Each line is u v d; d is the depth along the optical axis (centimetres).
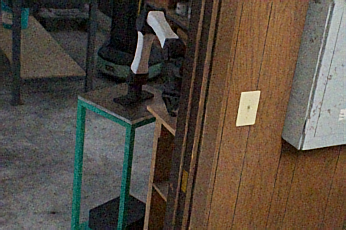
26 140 385.4
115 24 500.5
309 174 209.8
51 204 323.3
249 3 164.5
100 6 711.1
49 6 430.5
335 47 174.3
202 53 165.5
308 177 210.2
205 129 173.0
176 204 186.8
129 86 258.2
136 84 258.2
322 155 209.4
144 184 358.6
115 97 260.8
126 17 493.1
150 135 422.0
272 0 168.8
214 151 178.6
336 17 169.7
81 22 634.0
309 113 181.1
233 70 171.3
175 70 220.5
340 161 216.4
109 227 275.2
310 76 178.5
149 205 255.4
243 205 197.7
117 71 500.9
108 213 280.8
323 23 171.5
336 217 229.7
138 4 489.4
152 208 256.4
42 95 455.7
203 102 170.2
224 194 190.6
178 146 180.8
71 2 424.6
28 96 449.8
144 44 245.0
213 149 178.0
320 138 188.0
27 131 397.2
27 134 393.2
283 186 204.8
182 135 177.9
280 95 185.8
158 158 246.7
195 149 175.9
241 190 194.1
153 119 252.6
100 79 506.4
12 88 429.7
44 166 359.0
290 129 189.2
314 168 209.9
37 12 570.1
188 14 540.5
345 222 234.4
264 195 201.4
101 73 520.0
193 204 183.0
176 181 184.1
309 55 178.1
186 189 181.2
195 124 172.6
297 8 174.8
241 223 200.9
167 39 223.9
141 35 242.2
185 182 181.1
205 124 172.2
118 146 398.6
